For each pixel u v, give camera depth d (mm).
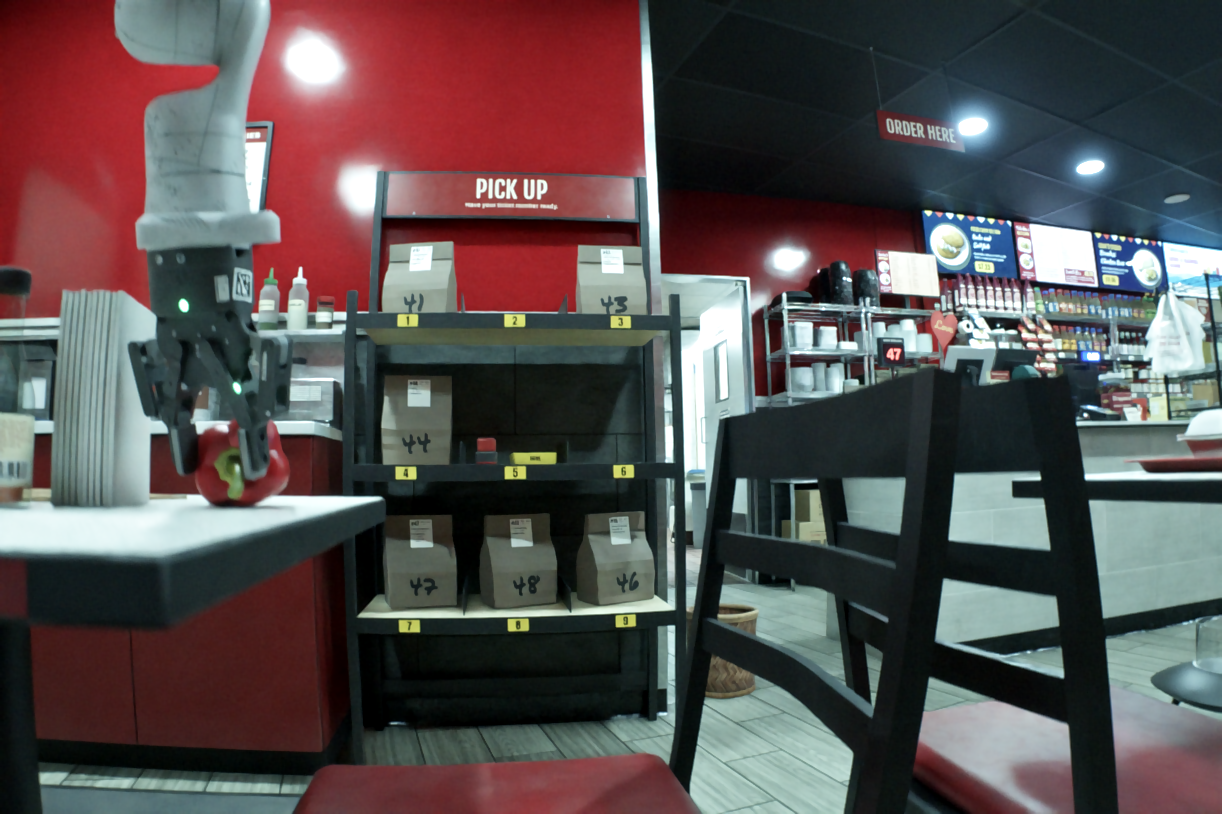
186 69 2070
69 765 1475
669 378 9859
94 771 1461
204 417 1757
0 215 1935
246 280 456
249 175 2063
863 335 4467
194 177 413
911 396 398
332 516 494
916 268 4703
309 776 1569
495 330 1886
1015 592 2447
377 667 1940
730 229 4788
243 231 405
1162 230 5076
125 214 2001
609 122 2257
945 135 2932
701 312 8617
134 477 505
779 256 4822
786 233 4848
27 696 452
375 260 2051
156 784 1435
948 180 4406
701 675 685
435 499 2067
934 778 604
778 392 4723
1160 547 2578
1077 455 391
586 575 1905
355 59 2156
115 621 205
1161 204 4530
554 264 2184
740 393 4796
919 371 384
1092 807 375
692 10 2734
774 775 1590
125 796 1347
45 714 1424
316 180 2102
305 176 2098
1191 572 2596
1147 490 670
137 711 1462
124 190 2007
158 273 422
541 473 1734
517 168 2197
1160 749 557
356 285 2091
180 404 473
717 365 5388
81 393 458
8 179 1949
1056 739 617
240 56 415
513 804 568
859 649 722
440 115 2178
